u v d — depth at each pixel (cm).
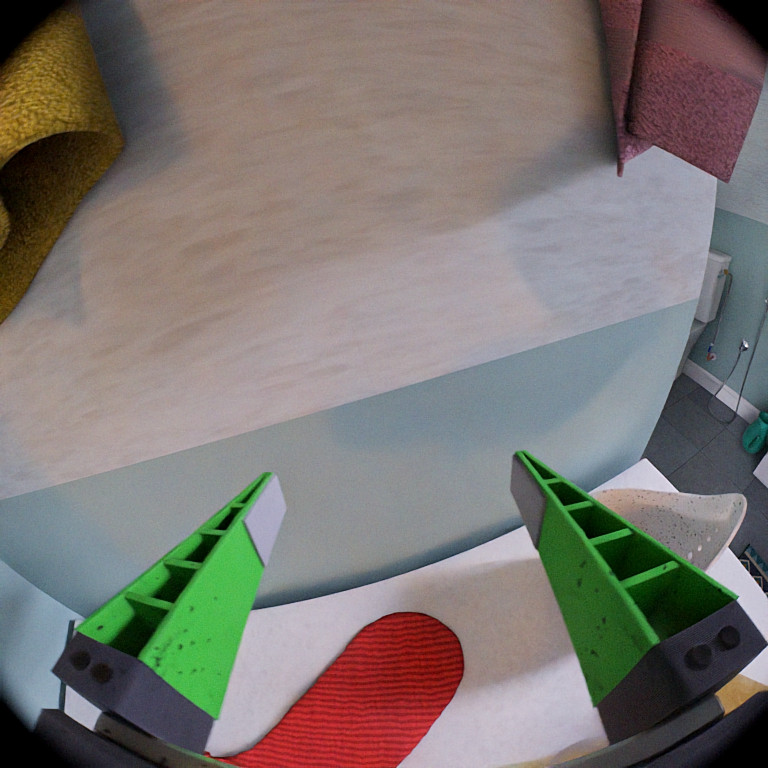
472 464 22.1
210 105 8.0
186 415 14.2
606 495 21.5
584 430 24.6
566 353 19.1
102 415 12.7
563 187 13.2
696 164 8.1
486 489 24.5
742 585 14.7
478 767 11.5
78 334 10.5
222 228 10.6
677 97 6.8
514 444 22.4
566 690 14.7
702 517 15.6
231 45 6.9
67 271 9.0
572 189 13.3
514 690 15.8
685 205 15.5
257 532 8.9
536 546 8.5
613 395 23.5
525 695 15.3
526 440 22.6
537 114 10.9
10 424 10.7
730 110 5.5
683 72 5.9
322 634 21.5
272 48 7.4
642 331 20.5
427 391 17.5
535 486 8.6
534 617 20.1
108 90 6.1
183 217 9.9
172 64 6.5
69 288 9.4
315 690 17.3
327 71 8.5
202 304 11.9
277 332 13.5
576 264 15.8
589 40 8.8
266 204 10.7
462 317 15.7
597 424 24.9
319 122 9.5
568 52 9.2
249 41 7.0
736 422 113.5
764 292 88.5
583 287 16.7
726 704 7.0
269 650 20.4
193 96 7.6
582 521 7.2
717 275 104.5
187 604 5.2
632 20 5.5
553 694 14.7
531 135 11.5
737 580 15.4
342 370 15.4
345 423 17.1
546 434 23.0
